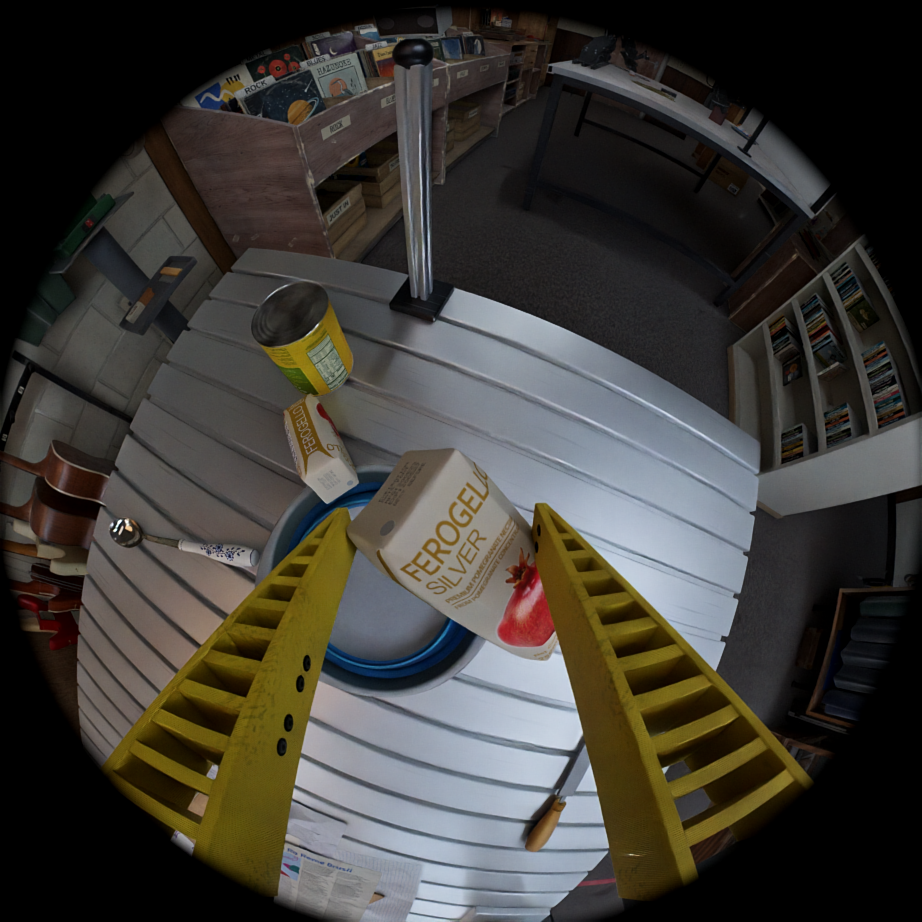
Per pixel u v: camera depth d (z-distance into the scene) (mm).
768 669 966
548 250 1353
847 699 447
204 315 353
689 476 353
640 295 1335
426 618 280
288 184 670
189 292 943
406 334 356
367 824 227
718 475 345
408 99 126
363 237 1203
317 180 686
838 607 768
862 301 441
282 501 307
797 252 764
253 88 353
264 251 383
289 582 78
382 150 1263
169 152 440
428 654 264
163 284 574
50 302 318
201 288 996
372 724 264
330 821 222
